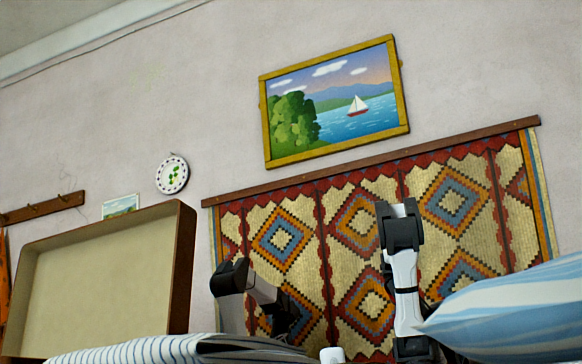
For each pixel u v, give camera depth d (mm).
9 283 2959
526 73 2147
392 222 1309
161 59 2919
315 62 2511
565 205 1974
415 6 2411
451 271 2070
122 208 2764
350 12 2533
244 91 2654
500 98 2164
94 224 1624
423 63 2329
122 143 2879
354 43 2484
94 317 1570
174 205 1529
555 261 666
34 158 3121
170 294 1386
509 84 2163
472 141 2159
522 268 1974
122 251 1620
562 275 609
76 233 1671
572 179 1986
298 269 2313
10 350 1630
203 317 2439
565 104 2060
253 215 2461
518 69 2164
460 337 624
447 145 2180
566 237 1947
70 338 1584
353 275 2215
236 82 2687
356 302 2182
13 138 3239
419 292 2097
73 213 2895
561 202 1982
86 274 1654
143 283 1532
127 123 2900
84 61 3157
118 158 2864
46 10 3030
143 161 2792
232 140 2611
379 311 2139
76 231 1660
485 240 2050
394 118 2307
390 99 2335
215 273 1875
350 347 2147
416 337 1371
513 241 2009
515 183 2058
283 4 2695
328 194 2345
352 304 2186
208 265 2494
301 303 2270
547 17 2167
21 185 3109
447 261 2085
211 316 2424
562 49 2114
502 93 2166
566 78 2081
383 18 2458
